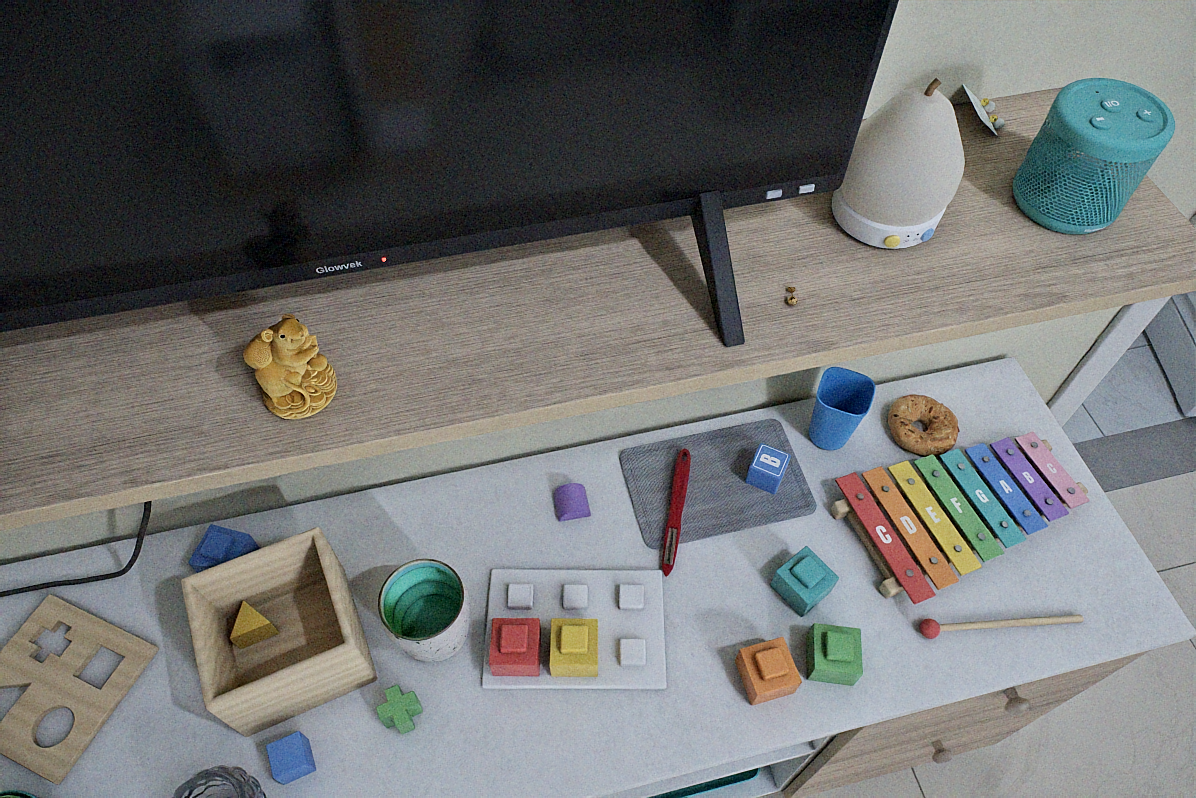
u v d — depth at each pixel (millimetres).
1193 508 1722
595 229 599
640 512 1017
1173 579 1634
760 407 1126
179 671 909
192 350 602
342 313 623
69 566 977
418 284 640
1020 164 722
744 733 875
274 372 546
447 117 496
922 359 1127
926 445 1049
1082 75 780
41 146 451
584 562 983
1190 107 851
